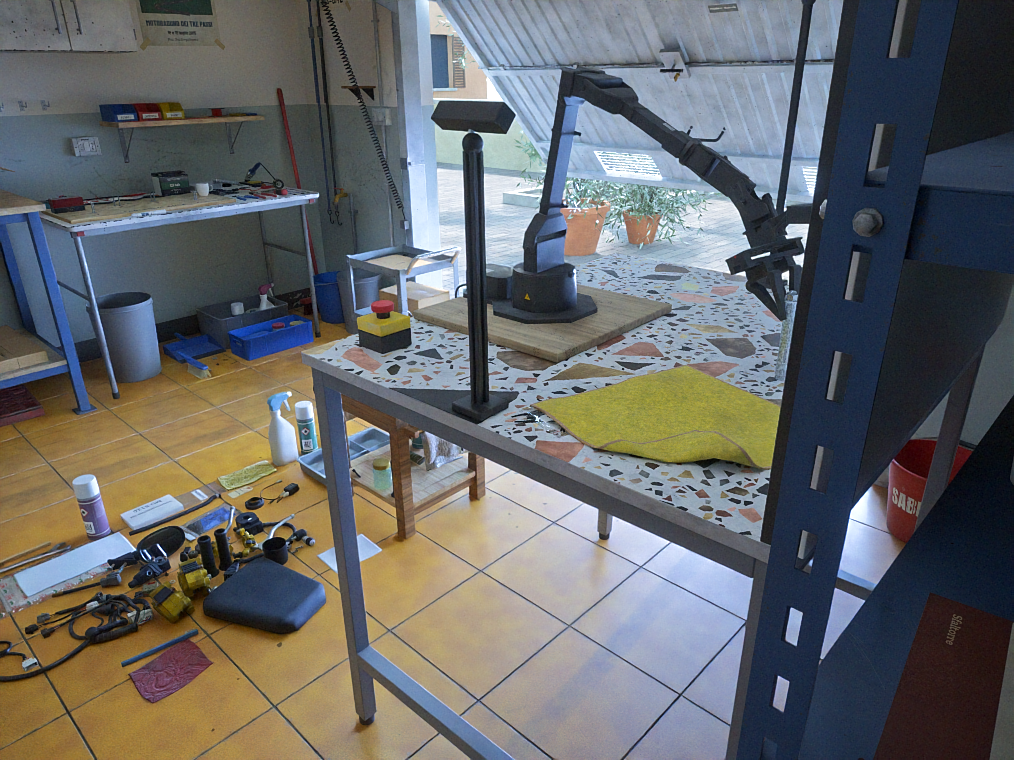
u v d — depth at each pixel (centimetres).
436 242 411.2
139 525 231.7
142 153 364.2
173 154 375.1
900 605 61.5
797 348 65.0
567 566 212.0
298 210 435.9
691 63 307.1
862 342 33.1
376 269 351.6
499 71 386.1
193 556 216.7
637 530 228.3
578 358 122.3
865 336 33.0
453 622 190.8
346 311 400.2
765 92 305.5
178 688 171.0
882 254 31.4
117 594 202.7
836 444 35.5
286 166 422.7
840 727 50.2
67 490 254.4
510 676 173.5
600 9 311.2
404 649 182.0
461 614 193.6
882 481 249.8
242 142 399.9
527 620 191.2
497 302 144.0
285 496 247.6
